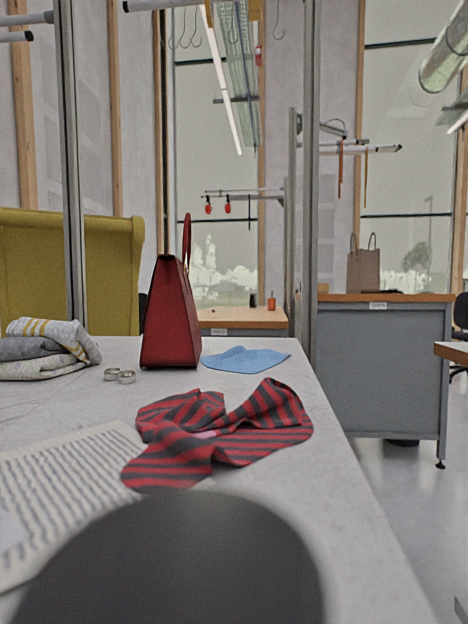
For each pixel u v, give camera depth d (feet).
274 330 6.870
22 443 1.247
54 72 11.013
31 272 6.074
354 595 0.614
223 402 1.628
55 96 11.063
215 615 0.208
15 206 9.379
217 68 12.656
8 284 5.935
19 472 1.039
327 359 6.855
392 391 6.759
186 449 1.049
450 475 6.462
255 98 15.190
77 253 4.543
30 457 1.135
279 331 6.861
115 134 14.811
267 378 1.483
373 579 0.648
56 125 11.149
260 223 23.076
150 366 2.421
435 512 5.374
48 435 1.317
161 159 20.559
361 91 21.673
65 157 4.445
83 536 0.276
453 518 5.233
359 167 22.060
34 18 4.401
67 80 4.358
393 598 0.608
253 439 1.257
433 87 18.277
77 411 1.588
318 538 0.757
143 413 1.469
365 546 0.732
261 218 23.041
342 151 8.415
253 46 12.197
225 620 0.205
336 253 22.967
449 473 6.533
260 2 3.992
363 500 0.895
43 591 0.226
